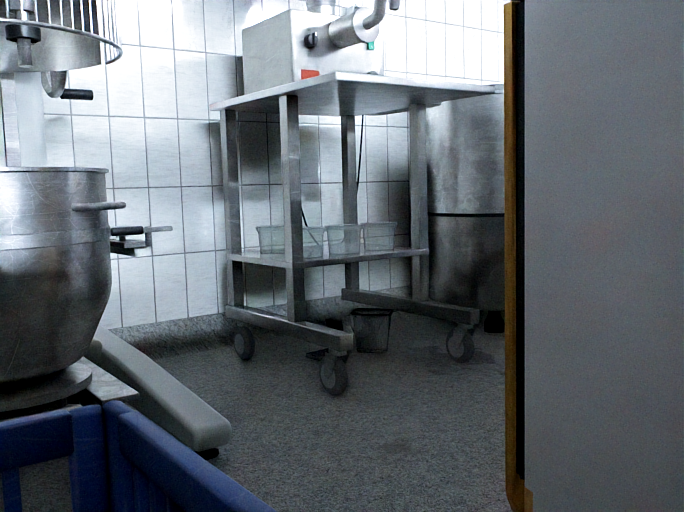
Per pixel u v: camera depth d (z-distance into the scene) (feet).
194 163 6.931
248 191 7.319
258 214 7.411
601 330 2.387
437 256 7.879
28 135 5.079
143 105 6.587
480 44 9.259
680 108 2.009
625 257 2.257
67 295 3.919
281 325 5.928
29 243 3.729
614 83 2.253
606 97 2.292
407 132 8.602
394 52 8.378
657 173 2.107
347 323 8.209
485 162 7.266
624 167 2.235
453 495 3.648
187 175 6.896
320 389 5.624
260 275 7.479
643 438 2.232
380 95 5.785
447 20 8.866
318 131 7.806
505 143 2.864
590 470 2.489
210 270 7.120
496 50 9.453
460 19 9.003
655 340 2.157
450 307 6.284
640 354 2.221
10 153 4.980
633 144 2.192
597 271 2.387
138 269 6.663
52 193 3.816
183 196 6.886
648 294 2.172
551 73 2.553
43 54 4.846
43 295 3.806
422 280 6.604
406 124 8.575
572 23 2.427
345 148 7.367
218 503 0.876
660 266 2.119
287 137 5.600
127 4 6.424
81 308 4.036
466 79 9.147
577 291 2.493
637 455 2.263
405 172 8.620
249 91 6.557
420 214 6.528
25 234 3.715
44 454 1.192
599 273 2.378
